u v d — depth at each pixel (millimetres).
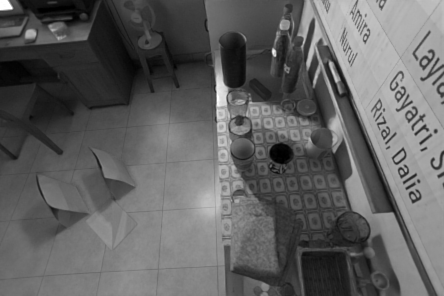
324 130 800
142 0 1779
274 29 1141
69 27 1806
